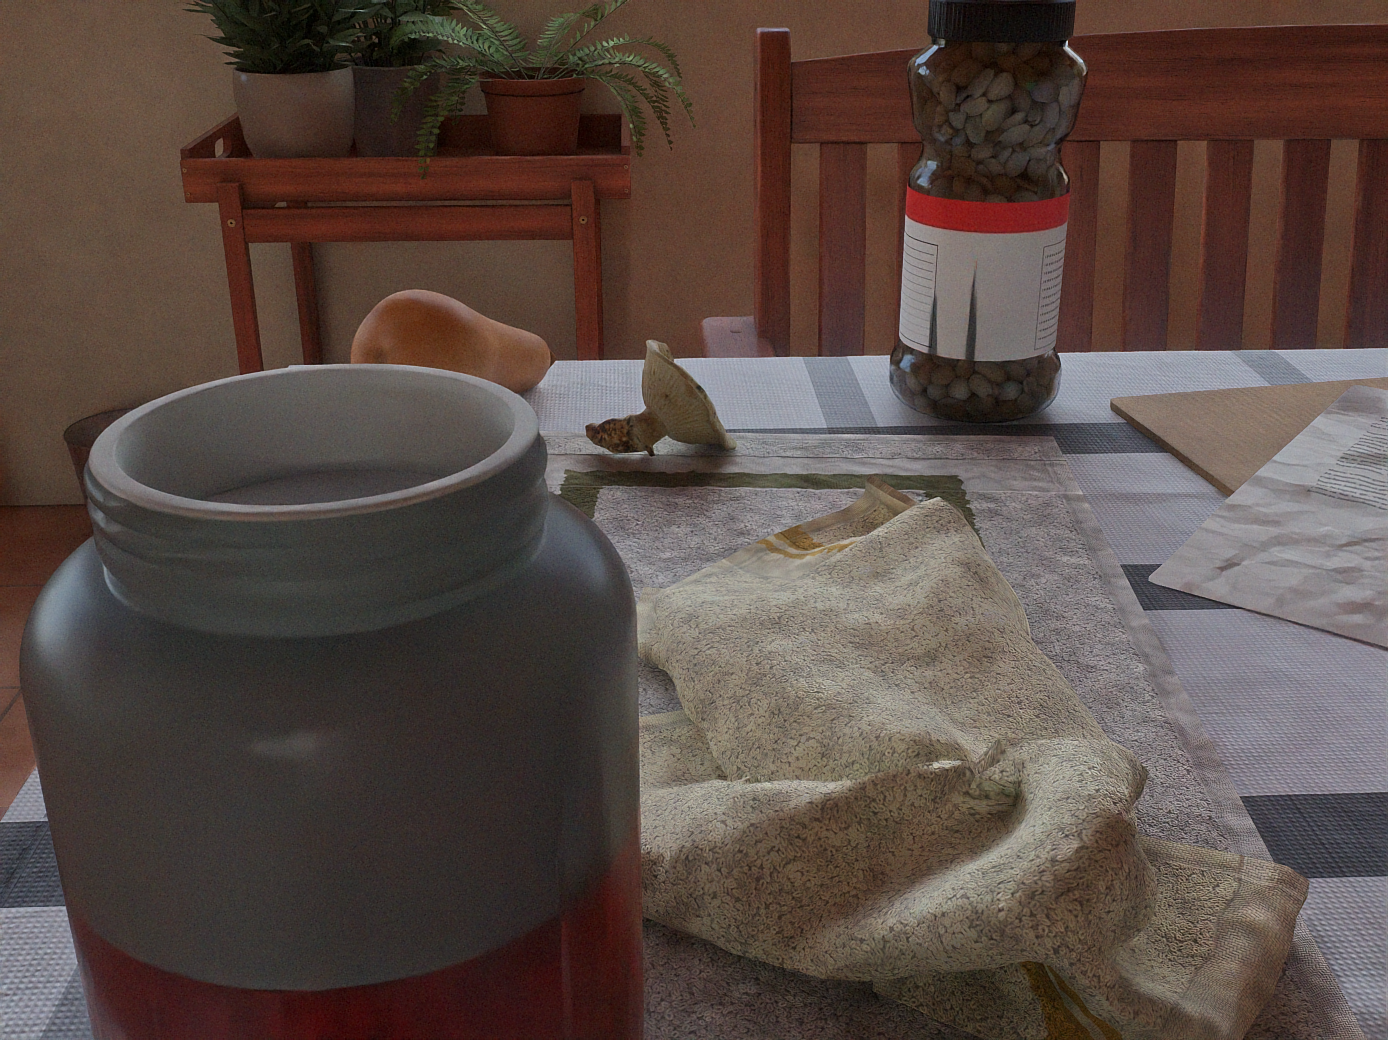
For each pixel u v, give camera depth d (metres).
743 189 2.476
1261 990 0.354
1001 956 0.325
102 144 2.402
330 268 2.498
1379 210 1.395
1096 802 0.336
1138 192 1.382
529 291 2.529
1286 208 1.391
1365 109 1.369
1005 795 0.371
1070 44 1.346
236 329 2.083
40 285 2.488
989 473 0.671
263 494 0.279
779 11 2.366
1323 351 0.845
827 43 2.389
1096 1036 0.338
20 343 2.526
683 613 0.479
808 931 0.358
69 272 2.482
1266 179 2.508
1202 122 1.365
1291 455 0.691
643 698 0.492
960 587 0.459
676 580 0.572
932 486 0.658
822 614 0.459
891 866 0.364
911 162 1.367
